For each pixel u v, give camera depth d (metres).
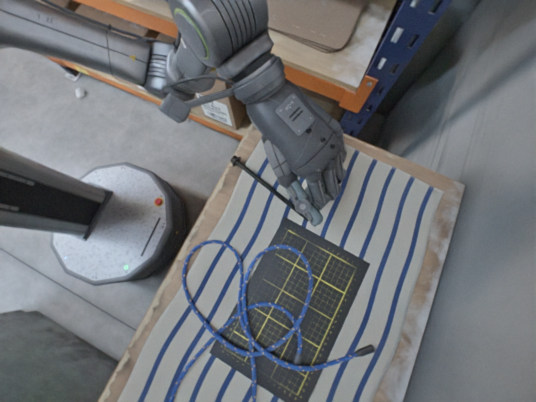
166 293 0.435
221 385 0.396
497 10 0.674
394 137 1.146
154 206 1.135
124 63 0.451
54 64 1.671
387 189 0.480
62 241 1.097
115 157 1.482
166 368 0.403
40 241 1.354
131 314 1.252
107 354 1.202
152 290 1.282
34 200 0.813
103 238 1.099
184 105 0.243
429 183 0.483
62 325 1.240
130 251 1.083
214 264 0.446
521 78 0.458
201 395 0.393
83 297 1.275
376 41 0.696
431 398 0.344
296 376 0.397
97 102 1.585
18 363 0.905
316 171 0.286
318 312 0.422
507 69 0.514
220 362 0.405
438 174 0.488
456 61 0.811
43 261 1.325
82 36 0.416
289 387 0.393
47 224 0.891
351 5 0.717
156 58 0.469
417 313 0.422
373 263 0.444
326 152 0.286
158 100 1.367
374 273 0.439
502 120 0.462
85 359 1.097
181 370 0.402
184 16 0.213
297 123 0.275
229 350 0.408
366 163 0.494
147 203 1.139
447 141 0.638
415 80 1.217
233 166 0.497
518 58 0.492
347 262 0.443
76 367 1.027
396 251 0.449
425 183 0.482
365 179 0.485
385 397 0.390
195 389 0.395
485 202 0.414
